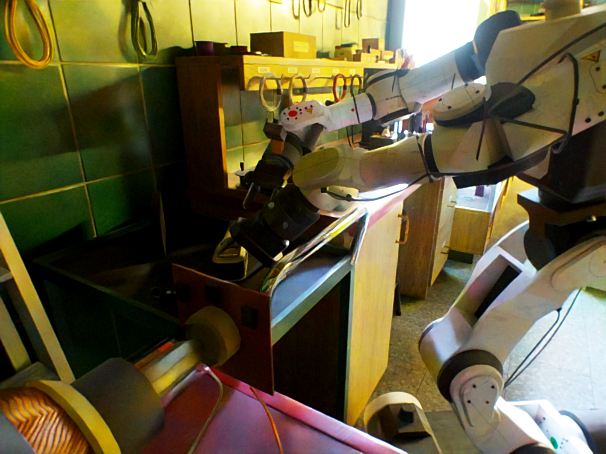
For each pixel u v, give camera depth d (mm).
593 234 730
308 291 741
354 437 442
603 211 717
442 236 2184
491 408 822
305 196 686
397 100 988
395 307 2125
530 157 486
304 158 678
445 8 10821
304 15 1618
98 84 936
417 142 558
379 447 430
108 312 1078
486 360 813
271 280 549
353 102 1011
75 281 784
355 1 1979
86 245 957
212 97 1078
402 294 2251
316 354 1169
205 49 1105
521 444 944
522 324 812
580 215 716
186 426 455
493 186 2378
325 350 1145
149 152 1095
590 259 722
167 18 1065
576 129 485
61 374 759
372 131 1910
